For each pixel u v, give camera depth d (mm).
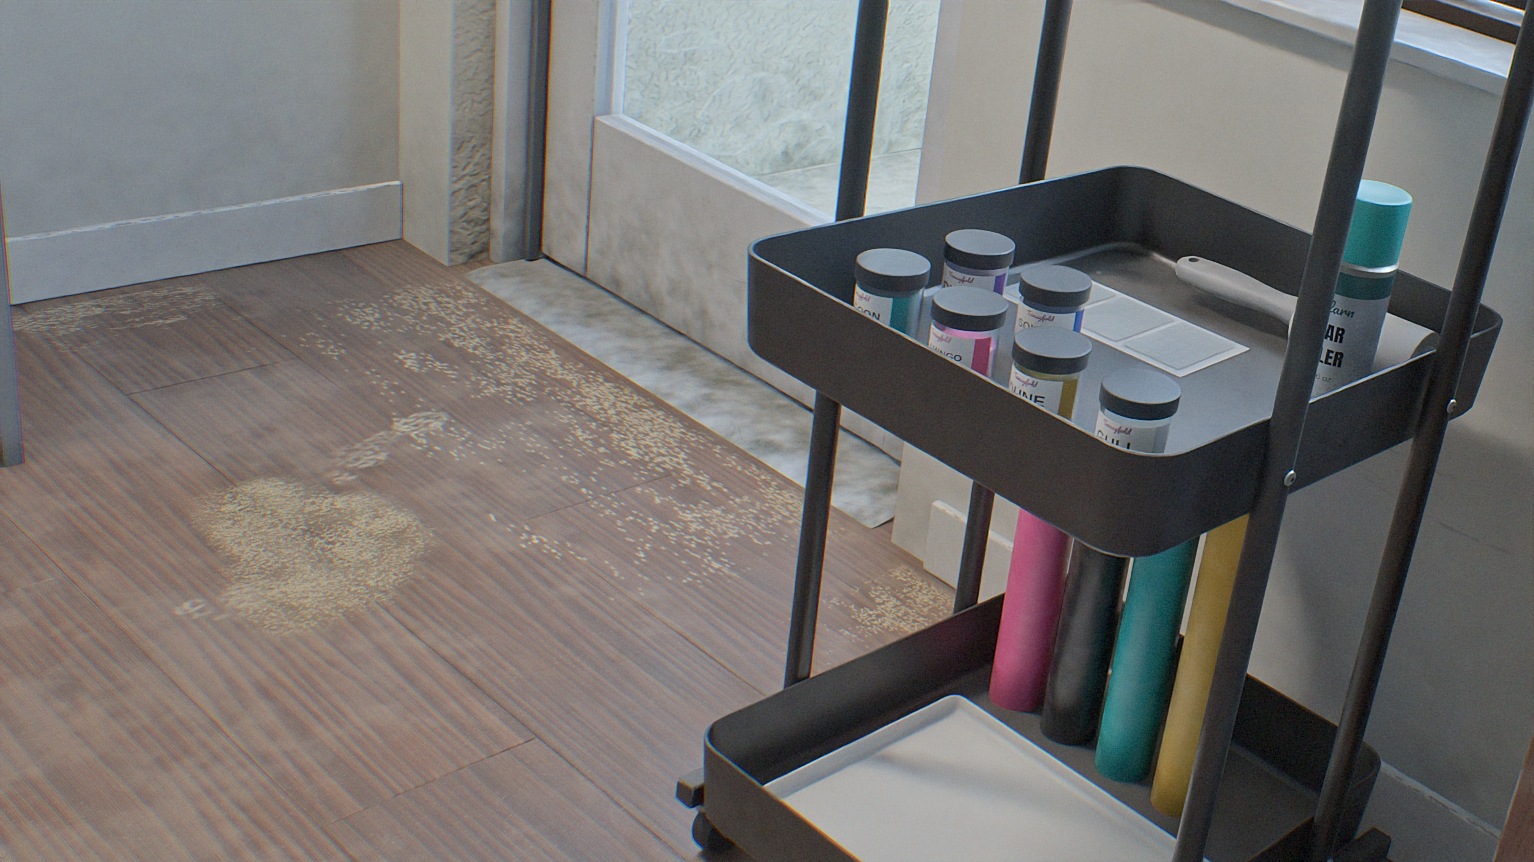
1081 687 1487
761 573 1807
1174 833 1428
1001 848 1373
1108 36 1572
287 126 2240
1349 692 1308
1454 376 1200
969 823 1394
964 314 1160
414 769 1458
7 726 1426
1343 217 1004
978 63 1677
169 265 2182
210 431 1883
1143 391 1096
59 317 2055
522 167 2346
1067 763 1487
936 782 1433
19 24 1964
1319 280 1018
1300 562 1562
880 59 1223
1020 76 1647
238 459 1842
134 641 1549
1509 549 1426
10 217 2034
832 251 1250
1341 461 1172
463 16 2234
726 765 1312
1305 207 1479
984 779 1446
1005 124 1672
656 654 1654
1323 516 1535
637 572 1772
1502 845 1058
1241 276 1380
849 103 1232
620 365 2172
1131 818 1420
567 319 2257
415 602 1667
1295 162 1476
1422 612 1492
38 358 1963
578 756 1506
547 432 1998
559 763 1494
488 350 2158
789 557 1844
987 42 1664
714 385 2157
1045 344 1136
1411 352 1285
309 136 2267
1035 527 1472
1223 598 1362
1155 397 1091
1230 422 1218
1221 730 1142
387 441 1923
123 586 1616
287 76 2216
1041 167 1398
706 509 1903
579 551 1790
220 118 2172
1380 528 1500
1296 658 1588
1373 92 976
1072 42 1599
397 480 1855
